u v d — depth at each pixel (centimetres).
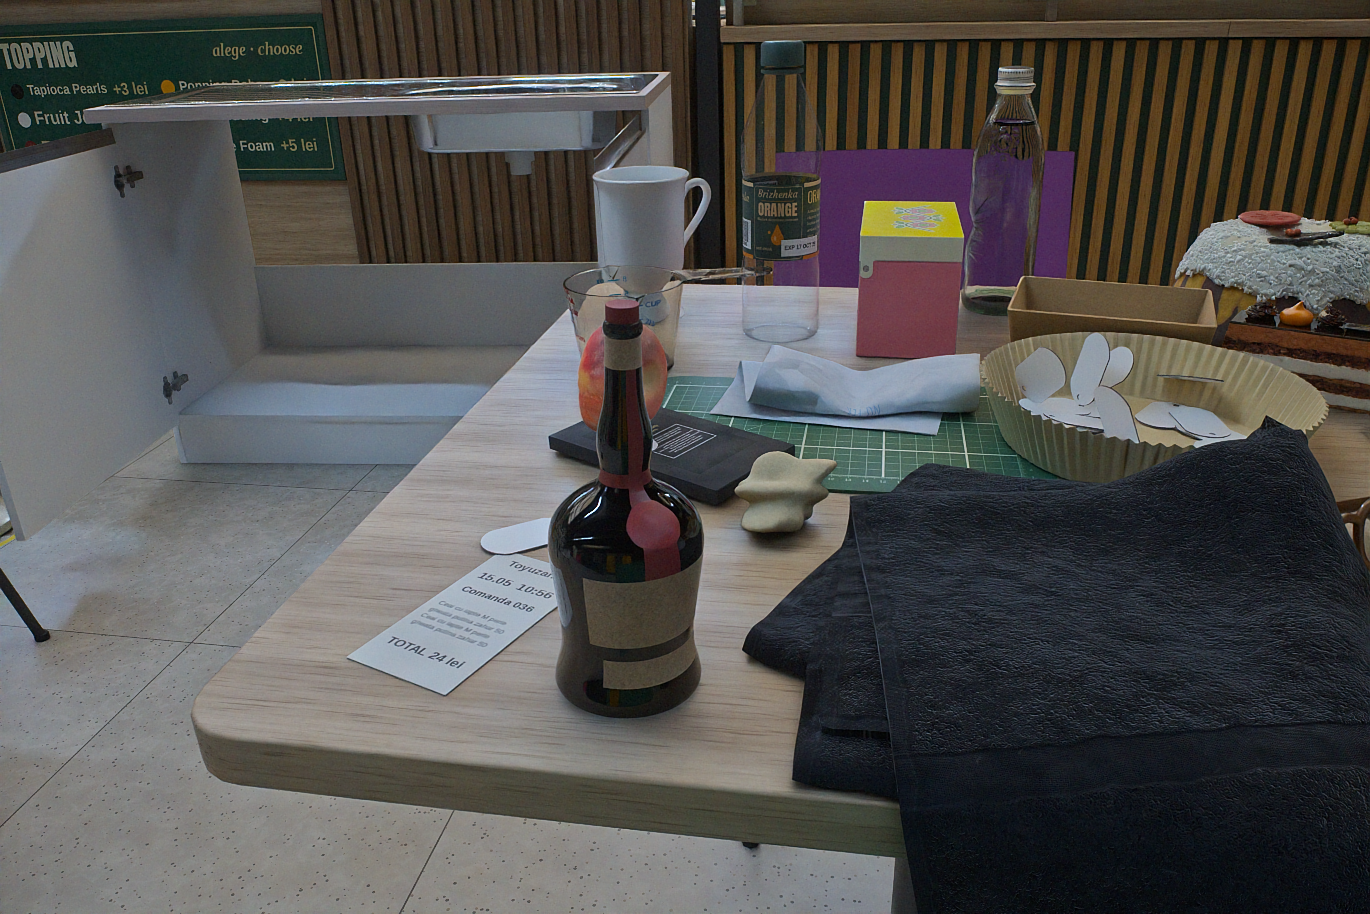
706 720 42.8
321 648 48.1
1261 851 34.3
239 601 193.5
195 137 253.8
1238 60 261.9
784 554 55.0
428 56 294.5
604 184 87.8
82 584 200.4
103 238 217.1
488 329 286.2
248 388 261.7
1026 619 43.1
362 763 41.8
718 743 41.5
